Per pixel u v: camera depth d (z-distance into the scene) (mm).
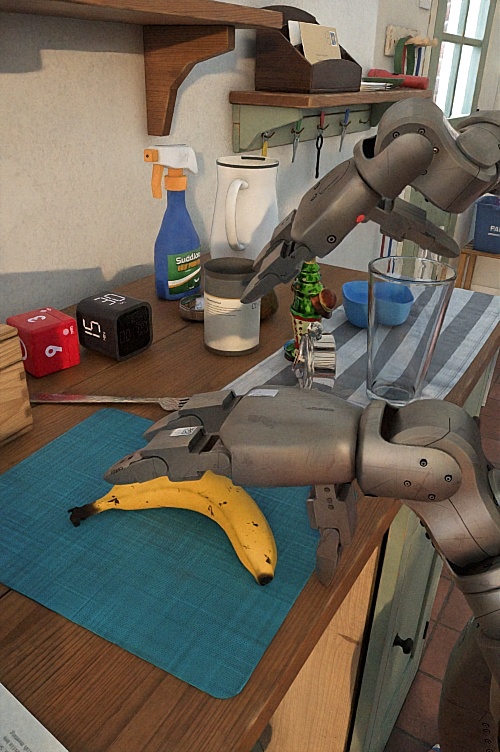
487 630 350
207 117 1096
